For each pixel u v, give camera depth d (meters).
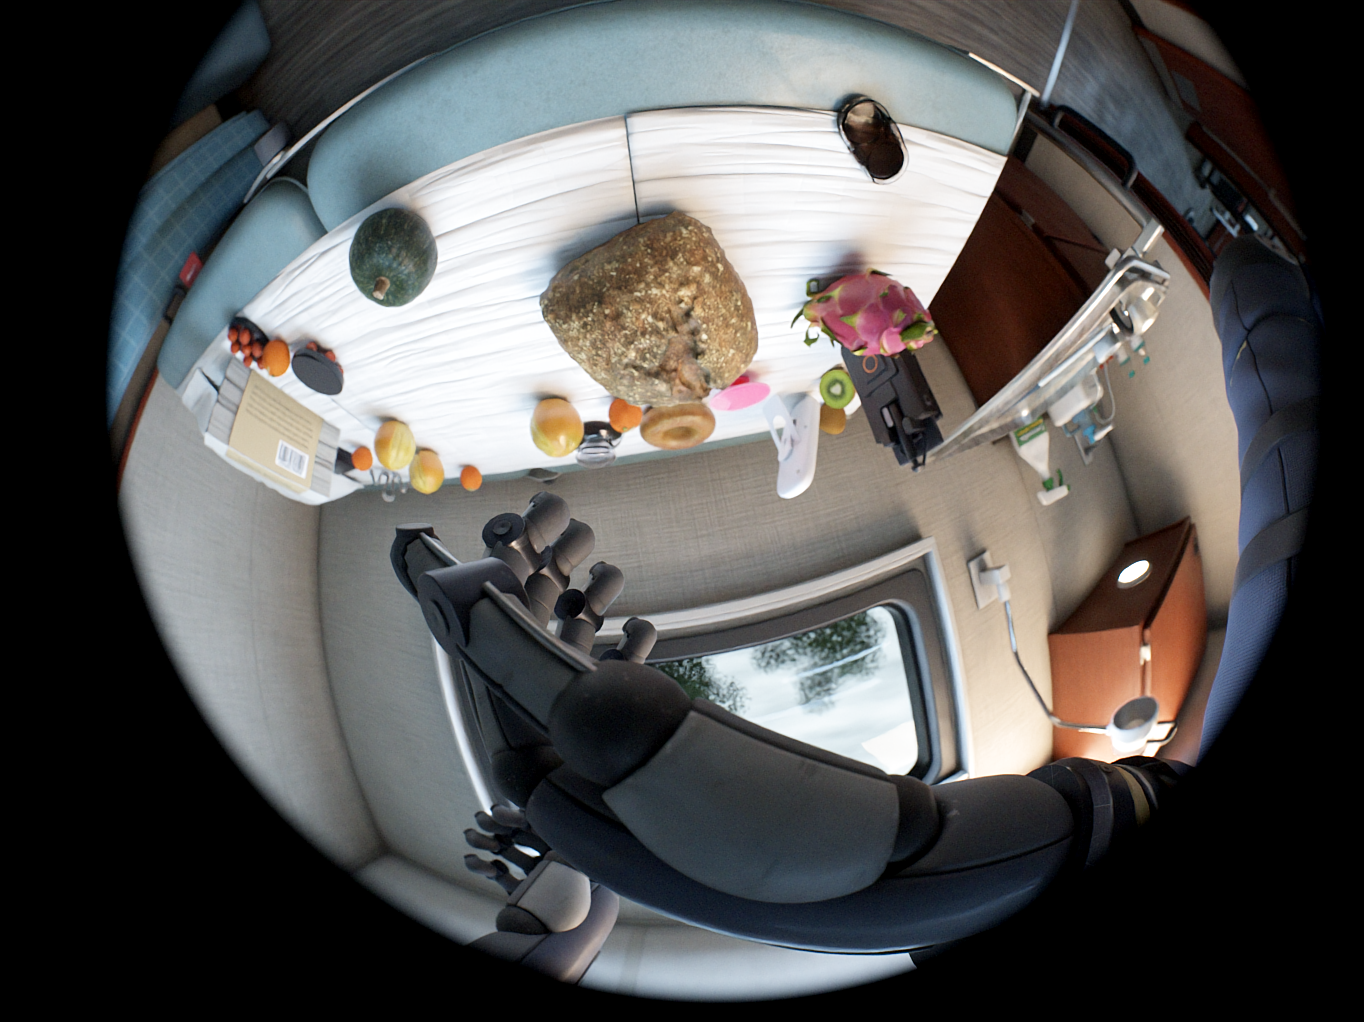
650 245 0.202
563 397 0.392
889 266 0.312
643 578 0.585
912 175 0.221
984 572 0.539
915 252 0.299
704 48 0.133
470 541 0.587
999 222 0.580
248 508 0.244
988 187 0.228
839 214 0.251
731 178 0.212
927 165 0.212
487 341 0.285
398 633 0.436
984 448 0.722
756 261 0.282
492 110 0.130
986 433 0.535
